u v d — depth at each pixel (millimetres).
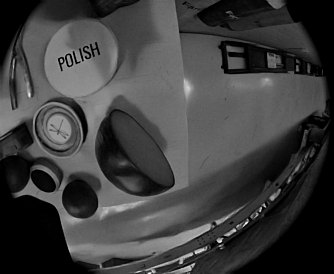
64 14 154
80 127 193
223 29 984
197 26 936
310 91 2351
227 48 1257
